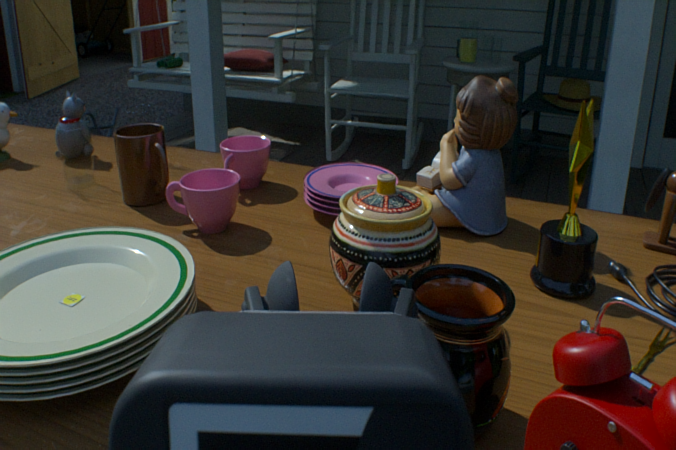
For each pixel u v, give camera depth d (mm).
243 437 78
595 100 3170
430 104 4158
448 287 490
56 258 658
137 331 513
